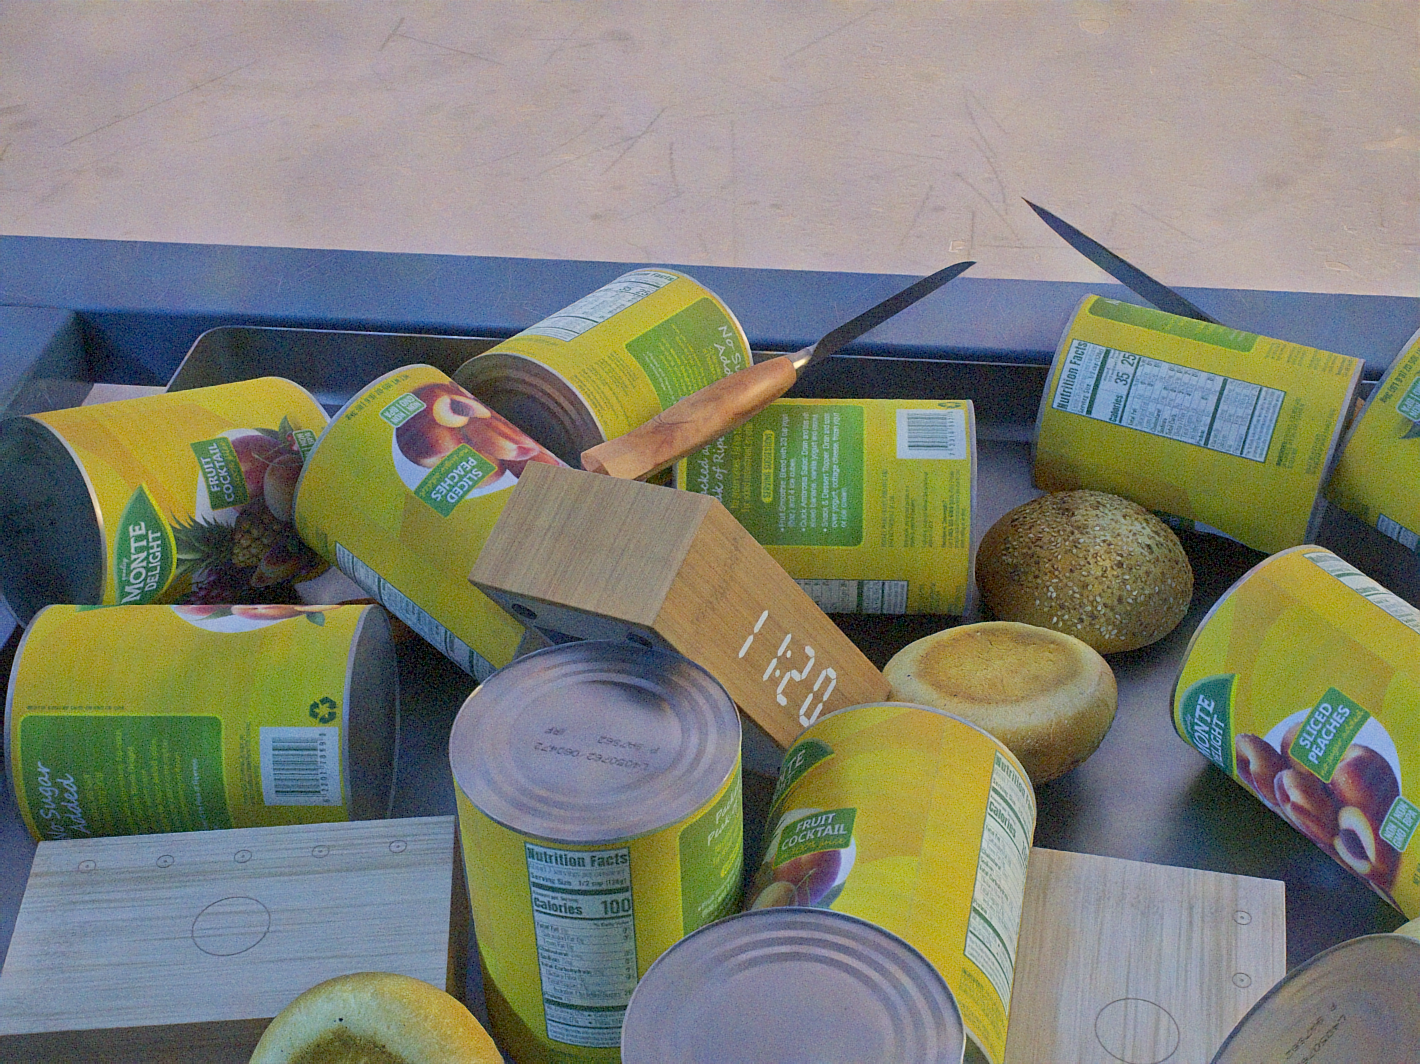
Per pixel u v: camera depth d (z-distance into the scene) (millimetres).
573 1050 534
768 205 1246
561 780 501
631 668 536
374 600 693
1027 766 604
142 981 528
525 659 540
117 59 1452
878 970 451
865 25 1467
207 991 525
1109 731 658
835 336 693
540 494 569
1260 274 1163
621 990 519
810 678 587
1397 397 664
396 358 816
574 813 493
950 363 783
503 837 493
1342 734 566
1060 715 606
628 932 506
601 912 500
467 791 500
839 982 448
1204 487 694
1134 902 542
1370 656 573
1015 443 792
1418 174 1257
